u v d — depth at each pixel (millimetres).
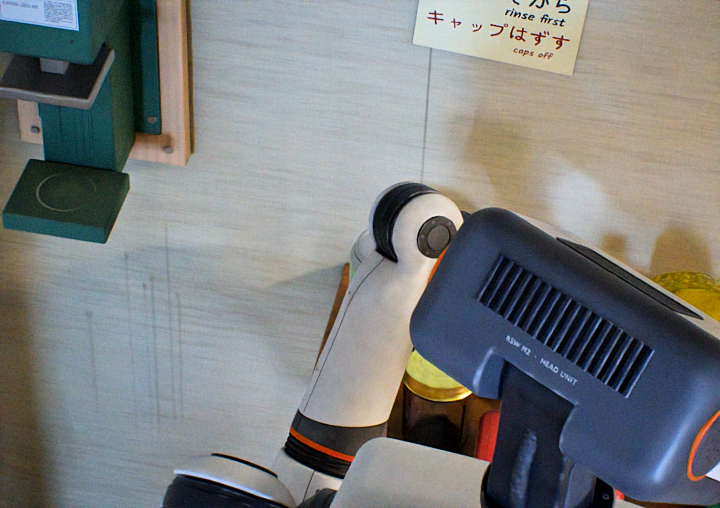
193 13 1894
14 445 2363
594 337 1095
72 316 2199
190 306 2154
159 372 2232
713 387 1069
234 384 2222
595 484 1213
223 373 2213
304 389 2205
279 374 2197
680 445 1074
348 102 1929
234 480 1355
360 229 2034
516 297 1119
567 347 1099
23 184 1899
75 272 2153
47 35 1731
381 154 1964
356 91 1918
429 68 1884
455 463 1329
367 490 1310
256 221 2054
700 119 1863
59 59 1748
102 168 1921
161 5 1867
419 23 1850
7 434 2352
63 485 2395
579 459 1100
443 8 1834
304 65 1910
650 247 1977
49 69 1783
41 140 2007
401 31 1862
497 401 1928
